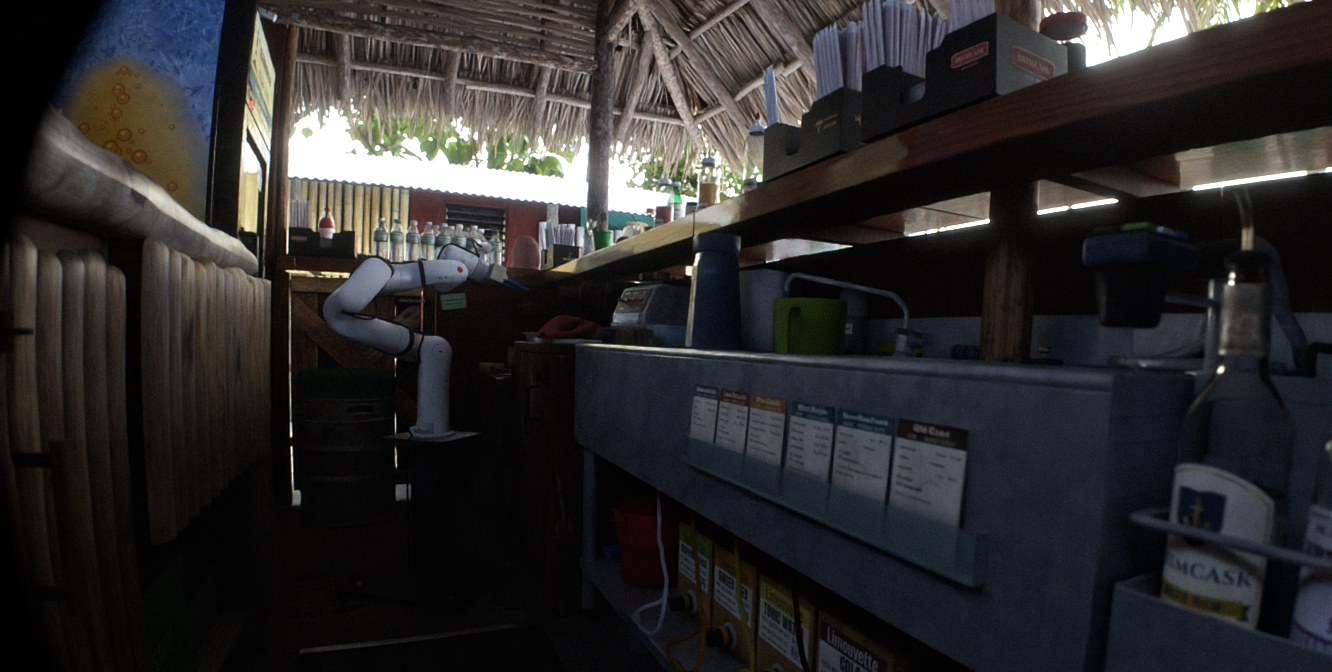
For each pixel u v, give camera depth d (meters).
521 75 3.738
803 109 3.705
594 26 3.269
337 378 2.468
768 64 3.399
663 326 1.738
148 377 0.739
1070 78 0.711
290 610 1.713
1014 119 0.784
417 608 1.807
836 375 0.736
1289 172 0.960
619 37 3.617
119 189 0.600
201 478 0.935
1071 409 0.480
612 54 3.304
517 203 6.562
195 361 0.920
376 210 5.916
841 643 0.957
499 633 1.678
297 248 2.712
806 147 1.225
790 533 0.821
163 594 1.012
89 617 0.578
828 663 0.985
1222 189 0.927
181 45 1.370
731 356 0.960
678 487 1.139
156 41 1.336
